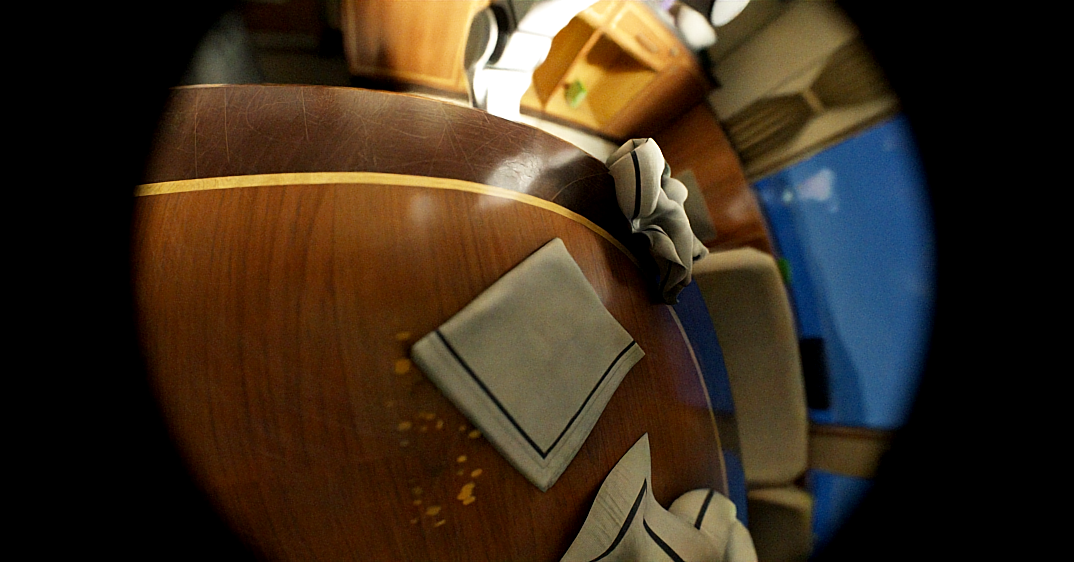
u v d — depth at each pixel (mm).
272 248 69
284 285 70
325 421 65
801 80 832
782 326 280
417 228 103
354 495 61
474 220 120
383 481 68
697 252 196
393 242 96
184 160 52
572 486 105
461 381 92
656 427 148
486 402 95
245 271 62
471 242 116
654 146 135
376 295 87
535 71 1180
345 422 69
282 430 56
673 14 898
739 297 324
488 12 355
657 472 138
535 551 84
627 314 160
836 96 696
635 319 164
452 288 105
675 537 96
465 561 70
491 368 101
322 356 71
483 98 545
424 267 101
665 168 210
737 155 1276
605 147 1632
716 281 336
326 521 53
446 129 125
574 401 117
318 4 531
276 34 552
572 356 125
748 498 340
